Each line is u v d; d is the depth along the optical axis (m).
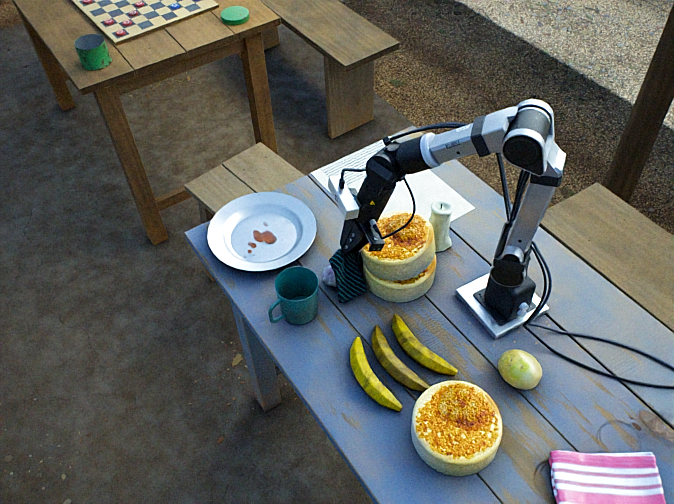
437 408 1.106
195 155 2.783
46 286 2.329
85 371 2.093
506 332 1.258
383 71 3.169
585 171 2.657
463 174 1.572
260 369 1.809
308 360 1.238
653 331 1.262
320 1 2.738
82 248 2.445
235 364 2.092
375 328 1.262
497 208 1.493
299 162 2.736
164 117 2.964
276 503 1.798
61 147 2.840
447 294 1.332
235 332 2.175
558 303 1.311
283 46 3.332
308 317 1.279
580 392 1.180
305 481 1.836
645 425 1.136
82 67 1.918
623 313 1.291
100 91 1.943
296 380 1.210
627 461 1.070
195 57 2.074
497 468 1.092
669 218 2.472
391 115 2.932
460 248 1.414
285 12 2.686
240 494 1.818
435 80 3.107
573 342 1.249
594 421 1.143
